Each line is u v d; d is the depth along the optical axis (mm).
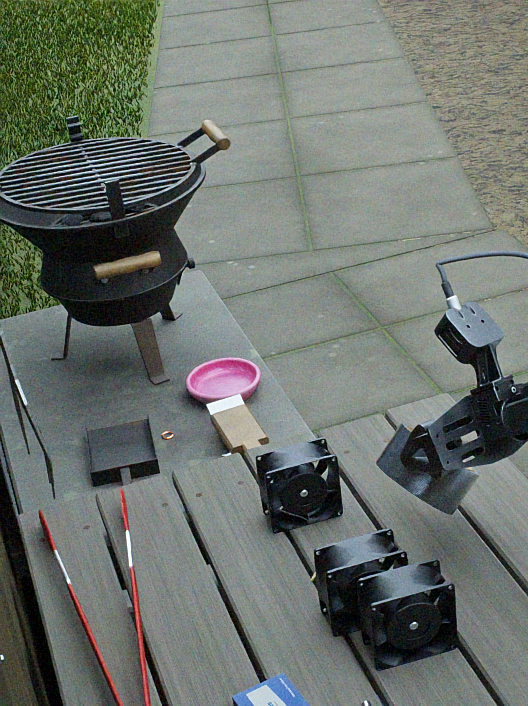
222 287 3428
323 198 3898
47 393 2041
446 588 1066
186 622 1178
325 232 3669
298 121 4566
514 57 4942
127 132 4597
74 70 5451
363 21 5668
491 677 1071
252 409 1923
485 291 3226
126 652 1151
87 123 4793
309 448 1275
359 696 1069
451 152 4116
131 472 1789
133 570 1220
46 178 1970
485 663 1086
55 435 1923
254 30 5750
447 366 2919
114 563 1348
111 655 1150
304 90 4880
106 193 1886
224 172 4197
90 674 1131
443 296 3229
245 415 1833
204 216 3884
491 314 3115
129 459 1833
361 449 1396
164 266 1977
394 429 1445
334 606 1129
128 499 1364
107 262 1932
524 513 1262
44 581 1256
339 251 3544
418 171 4003
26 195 1897
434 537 1245
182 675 1116
